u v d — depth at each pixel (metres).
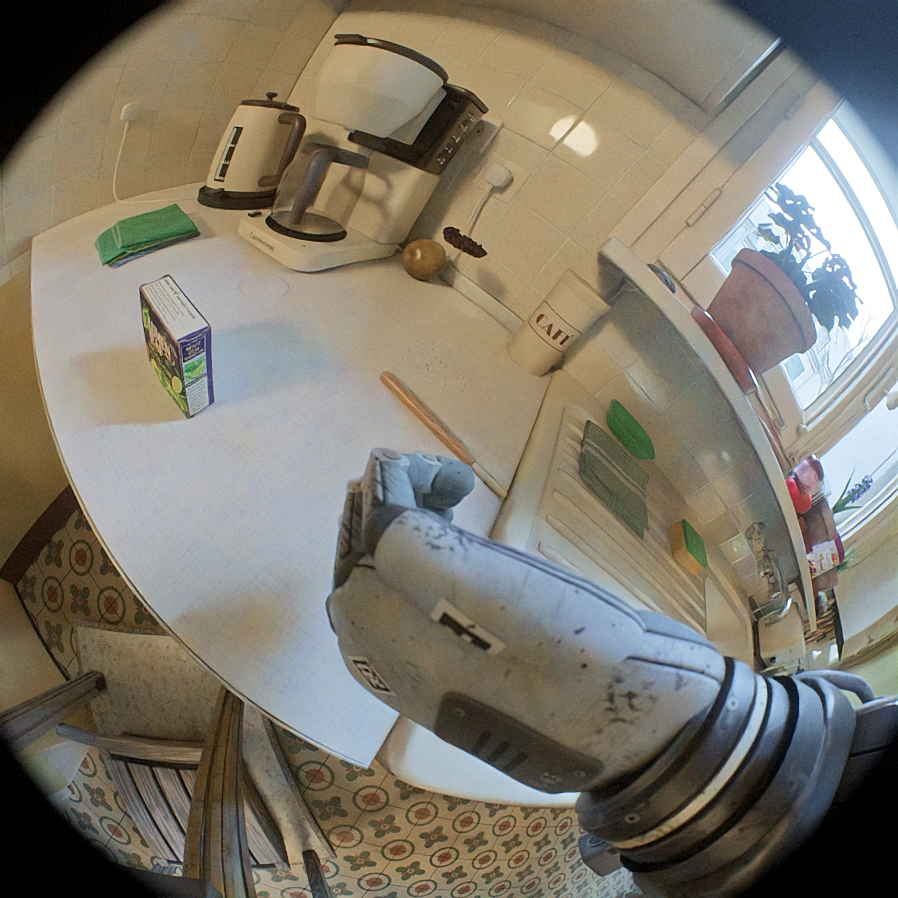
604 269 0.406
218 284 0.249
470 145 0.344
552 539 0.294
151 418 0.154
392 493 0.081
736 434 0.434
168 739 0.279
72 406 0.109
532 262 0.450
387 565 0.064
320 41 0.192
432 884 0.280
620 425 0.459
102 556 0.503
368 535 0.070
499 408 0.369
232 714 0.320
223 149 0.247
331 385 0.259
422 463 0.116
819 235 0.082
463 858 0.408
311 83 0.290
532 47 0.172
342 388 0.264
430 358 0.355
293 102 0.329
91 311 0.139
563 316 0.390
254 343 0.238
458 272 0.500
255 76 0.199
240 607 0.136
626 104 0.200
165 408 0.164
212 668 0.107
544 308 0.406
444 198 0.430
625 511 0.370
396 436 0.266
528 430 0.375
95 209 0.163
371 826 0.438
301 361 0.256
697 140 0.180
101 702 0.206
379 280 0.407
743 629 0.507
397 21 0.156
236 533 0.158
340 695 0.136
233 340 0.227
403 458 0.110
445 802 0.588
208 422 0.181
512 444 0.343
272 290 0.286
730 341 0.228
